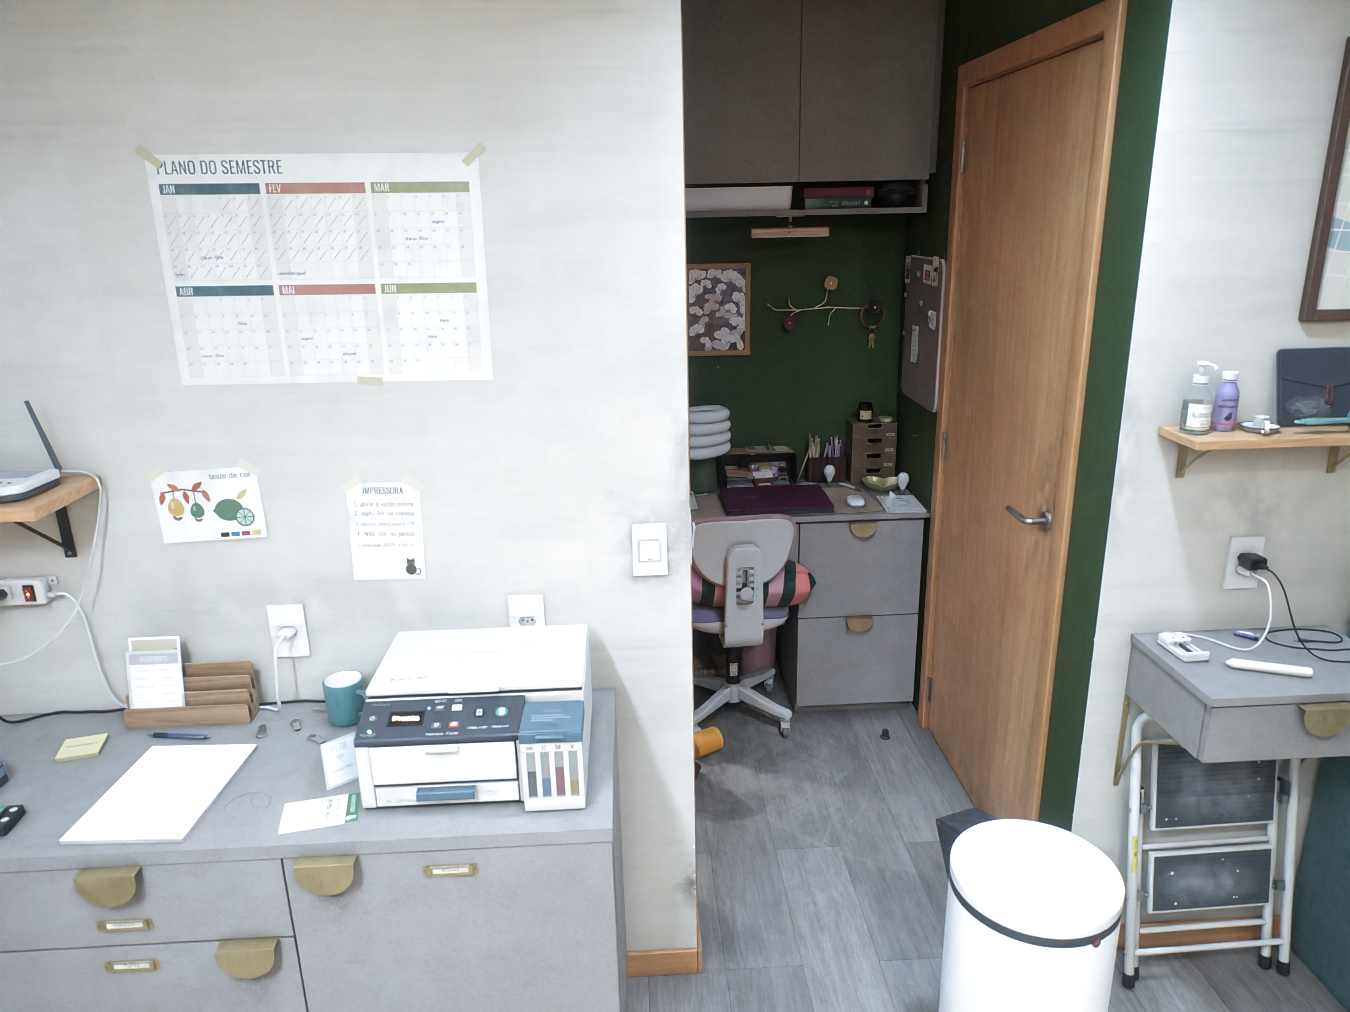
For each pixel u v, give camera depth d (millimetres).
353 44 1667
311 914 1612
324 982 1655
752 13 2872
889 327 3508
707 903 2529
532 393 1867
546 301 1816
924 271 3123
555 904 1632
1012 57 2389
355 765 1742
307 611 1977
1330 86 1776
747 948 2372
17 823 1639
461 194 1750
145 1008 1651
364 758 1616
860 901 2525
